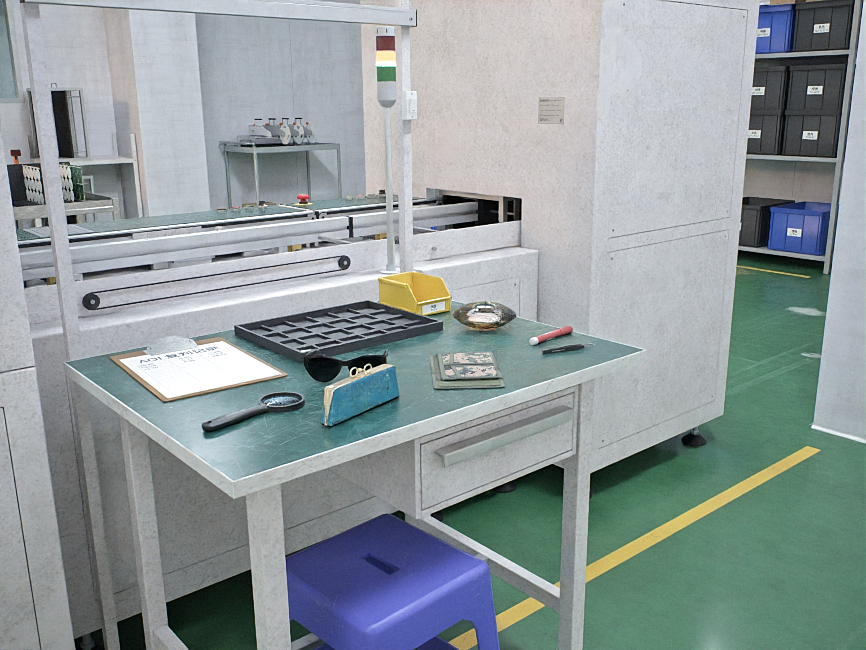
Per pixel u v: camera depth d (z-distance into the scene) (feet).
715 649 6.314
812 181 21.492
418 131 9.409
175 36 22.189
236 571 6.715
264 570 4.063
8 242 4.542
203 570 6.513
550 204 8.095
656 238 8.429
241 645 6.418
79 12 22.214
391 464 4.784
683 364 9.228
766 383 12.191
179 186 23.069
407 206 6.874
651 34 7.745
